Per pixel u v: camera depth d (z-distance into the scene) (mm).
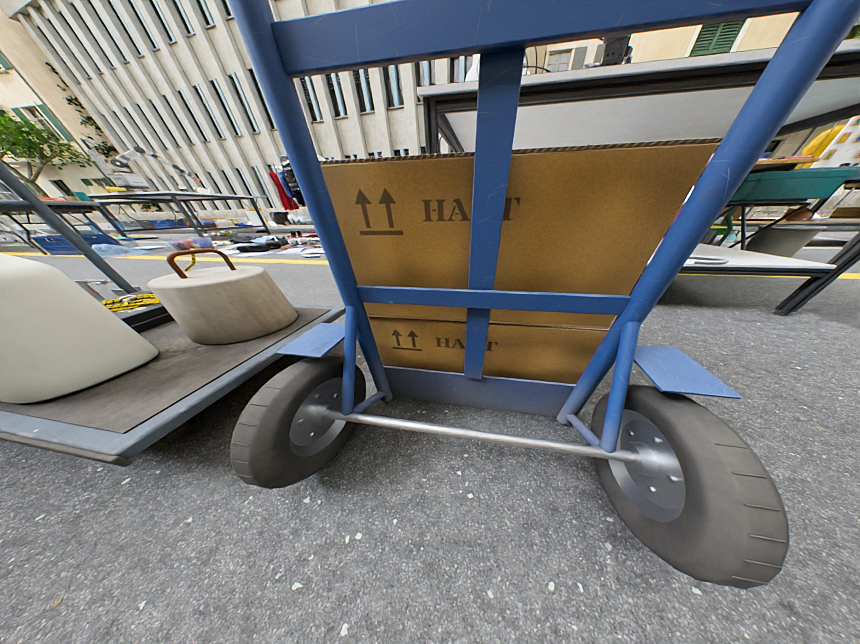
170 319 574
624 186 211
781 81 134
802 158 1284
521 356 378
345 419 325
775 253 1326
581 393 346
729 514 169
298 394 268
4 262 284
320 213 232
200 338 455
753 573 164
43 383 314
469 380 407
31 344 298
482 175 201
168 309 425
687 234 190
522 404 428
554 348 354
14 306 284
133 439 274
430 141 664
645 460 253
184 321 432
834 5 116
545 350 360
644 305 236
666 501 236
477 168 198
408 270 304
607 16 134
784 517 163
